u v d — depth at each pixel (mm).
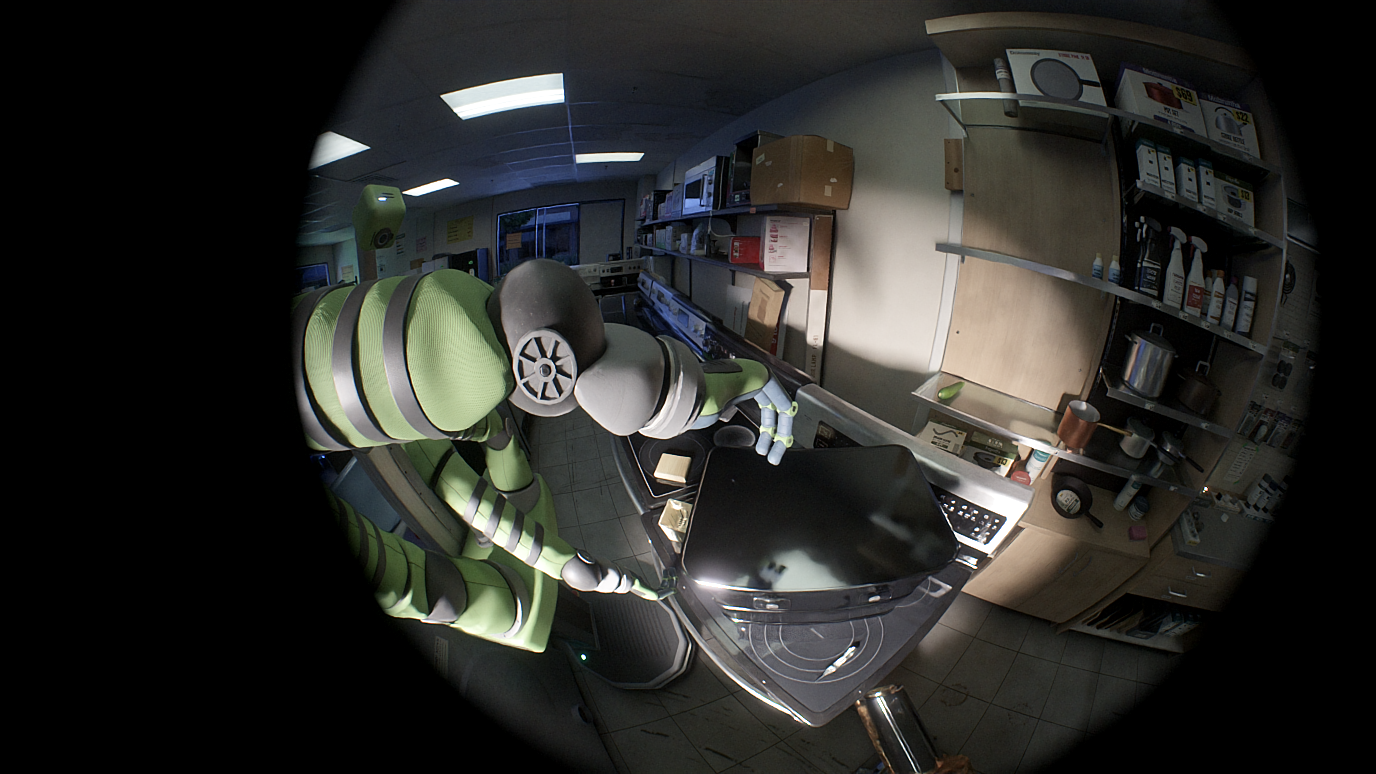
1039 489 733
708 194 2060
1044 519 566
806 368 1649
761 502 386
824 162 1394
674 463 788
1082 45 260
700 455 887
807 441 836
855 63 1365
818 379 1673
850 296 1758
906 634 265
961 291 1148
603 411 101
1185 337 272
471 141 747
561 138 1863
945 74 978
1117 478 478
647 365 124
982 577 677
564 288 90
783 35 1077
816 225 1458
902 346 1528
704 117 2369
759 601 236
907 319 1488
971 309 1120
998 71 639
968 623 544
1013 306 969
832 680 161
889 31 937
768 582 237
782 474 456
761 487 419
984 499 434
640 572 833
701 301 3466
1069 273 572
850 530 336
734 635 270
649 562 928
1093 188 588
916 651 466
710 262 2134
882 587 240
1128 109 250
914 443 625
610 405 103
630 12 573
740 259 1969
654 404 128
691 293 3710
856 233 1662
